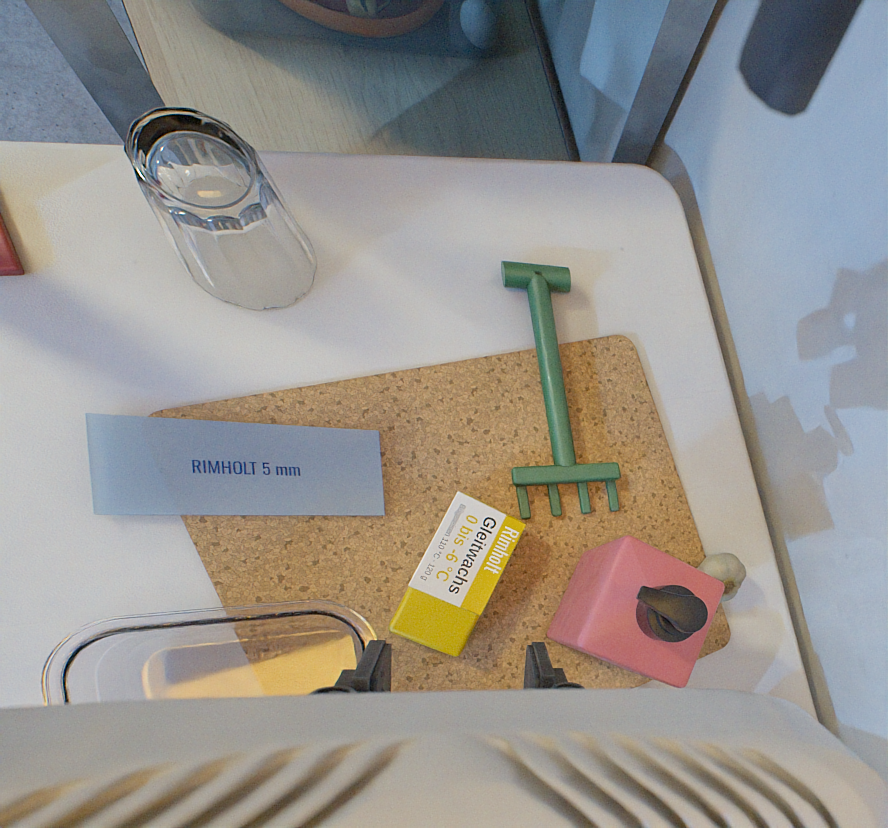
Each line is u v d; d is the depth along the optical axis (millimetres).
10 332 328
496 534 410
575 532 462
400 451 409
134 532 350
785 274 454
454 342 428
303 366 388
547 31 696
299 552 382
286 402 380
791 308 460
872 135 349
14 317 329
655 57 443
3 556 326
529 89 685
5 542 326
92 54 336
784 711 65
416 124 633
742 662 532
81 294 341
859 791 55
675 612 304
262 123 573
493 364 436
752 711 62
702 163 505
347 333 399
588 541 466
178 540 359
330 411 391
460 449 426
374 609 401
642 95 477
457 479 424
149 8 537
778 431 524
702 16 419
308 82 590
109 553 345
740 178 467
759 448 560
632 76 562
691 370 512
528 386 447
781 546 577
